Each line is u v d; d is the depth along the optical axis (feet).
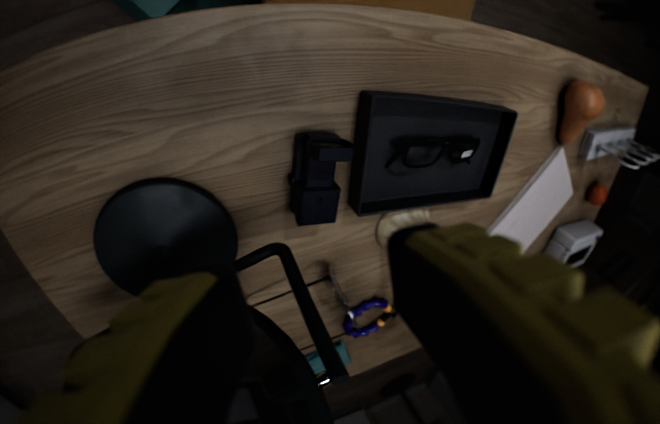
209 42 0.588
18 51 1.224
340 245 1.215
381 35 0.774
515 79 1.093
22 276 2.276
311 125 0.862
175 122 0.665
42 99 0.427
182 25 0.529
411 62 0.870
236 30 0.601
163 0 0.734
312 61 0.743
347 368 1.906
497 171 1.262
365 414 8.673
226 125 0.742
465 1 1.621
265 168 0.877
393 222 1.206
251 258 0.703
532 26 3.624
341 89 0.833
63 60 0.412
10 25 1.035
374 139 0.977
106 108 0.544
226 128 0.747
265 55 0.676
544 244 2.235
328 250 1.201
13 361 2.610
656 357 11.067
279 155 0.873
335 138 0.820
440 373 9.824
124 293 0.858
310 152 0.748
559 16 3.678
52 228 0.606
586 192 2.103
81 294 0.763
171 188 0.727
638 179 10.501
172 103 0.633
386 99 0.904
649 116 7.610
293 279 0.623
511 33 0.943
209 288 0.177
